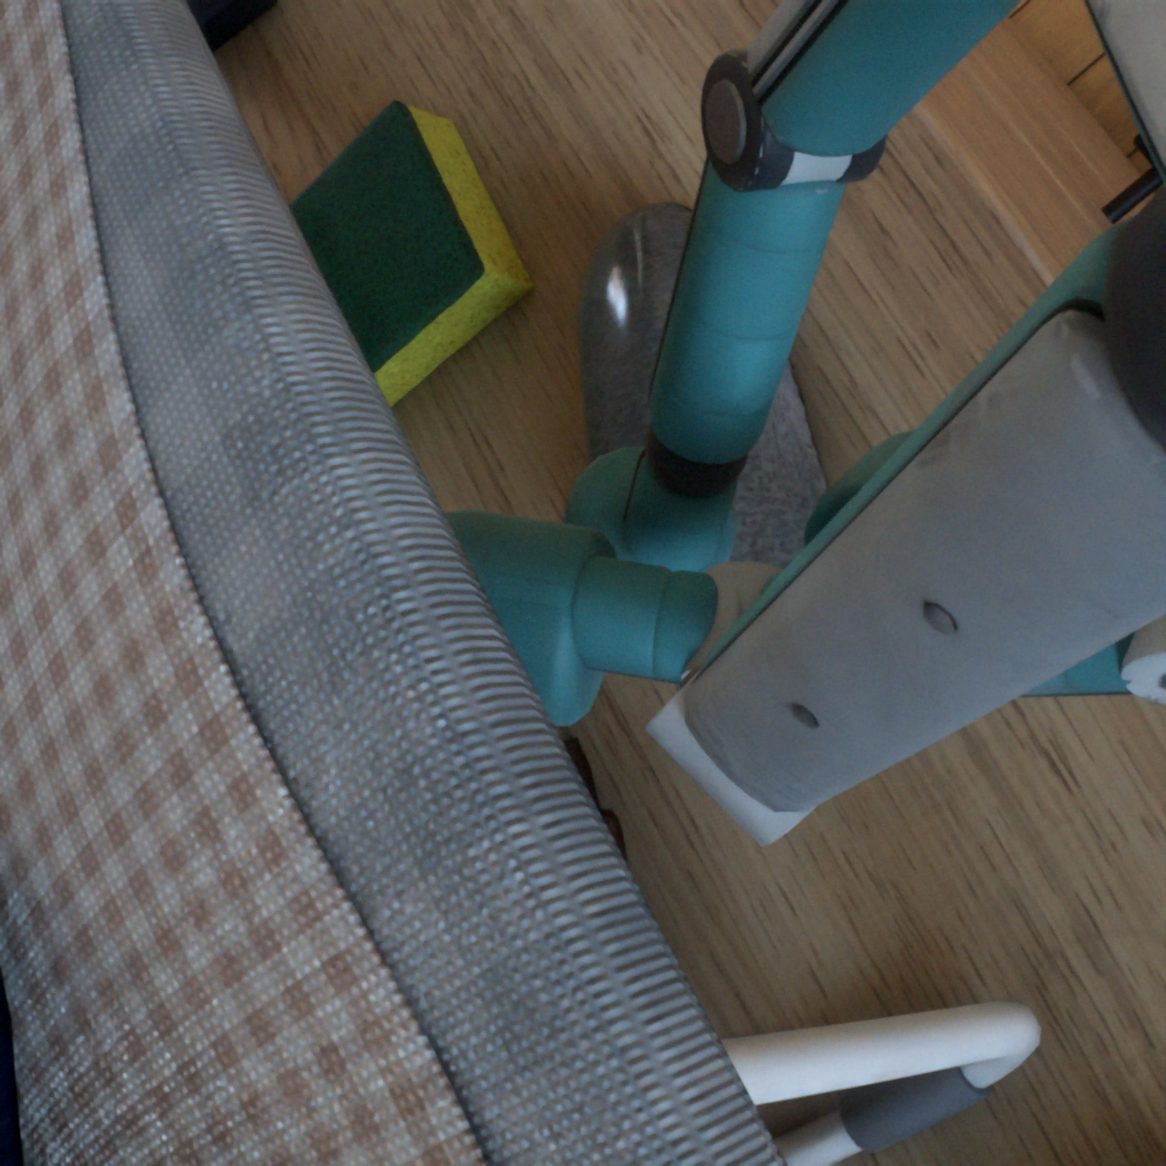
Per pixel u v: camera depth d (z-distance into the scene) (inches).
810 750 4.04
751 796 4.64
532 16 14.88
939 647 3.15
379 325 14.74
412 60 15.84
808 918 12.91
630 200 14.14
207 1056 5.36
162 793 5.49
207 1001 5.35
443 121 15.28
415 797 4.80
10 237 6.20
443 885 4.72
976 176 12.16
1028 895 11.75
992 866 11.94
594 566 6.71
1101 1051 11.31
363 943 4.87
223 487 5.36
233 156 5.80
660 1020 4.51
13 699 6.12
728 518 8.14
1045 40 42.57
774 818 4.73
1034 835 11.74
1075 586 2.64
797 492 11.85
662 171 13.93
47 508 5.94
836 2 4.77
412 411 15.69
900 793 12.44
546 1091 4.47
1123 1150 11.14
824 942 12.81
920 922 12.29
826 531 3.66
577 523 8.03
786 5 5.13
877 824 12.55
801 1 4.98
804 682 3.77
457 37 15.47
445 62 15.56
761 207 5.89
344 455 5.20
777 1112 13.02
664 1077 4.41
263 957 5.16
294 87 16.93
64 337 5.90
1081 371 2.30
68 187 5.96
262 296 5.44
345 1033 4.92
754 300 6.28
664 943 4.83
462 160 15.10
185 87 5.89
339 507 5.10
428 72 15.70
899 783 12.45
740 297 6.28
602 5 14.37
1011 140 17.74
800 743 4.04
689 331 6.58
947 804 12.19
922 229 12.39
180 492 5.51
